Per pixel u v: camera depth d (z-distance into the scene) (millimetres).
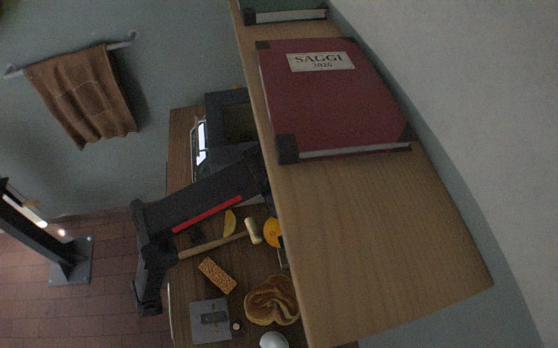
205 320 643
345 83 393
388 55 395
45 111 1081
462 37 247
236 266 800
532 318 197
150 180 1652
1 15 702
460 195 296
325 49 446
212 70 1153
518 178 212
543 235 188
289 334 691
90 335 1377
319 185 320
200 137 925
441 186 319
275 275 755
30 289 1495
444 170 320
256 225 854
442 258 267
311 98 372
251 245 838
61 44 876
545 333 181
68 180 1480
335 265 267
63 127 1076
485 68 228
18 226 1152
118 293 1539
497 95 222
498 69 213
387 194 313
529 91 186
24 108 1031
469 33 236
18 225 1153
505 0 184
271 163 337
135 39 955
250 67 450
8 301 1427
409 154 347
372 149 343
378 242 280
